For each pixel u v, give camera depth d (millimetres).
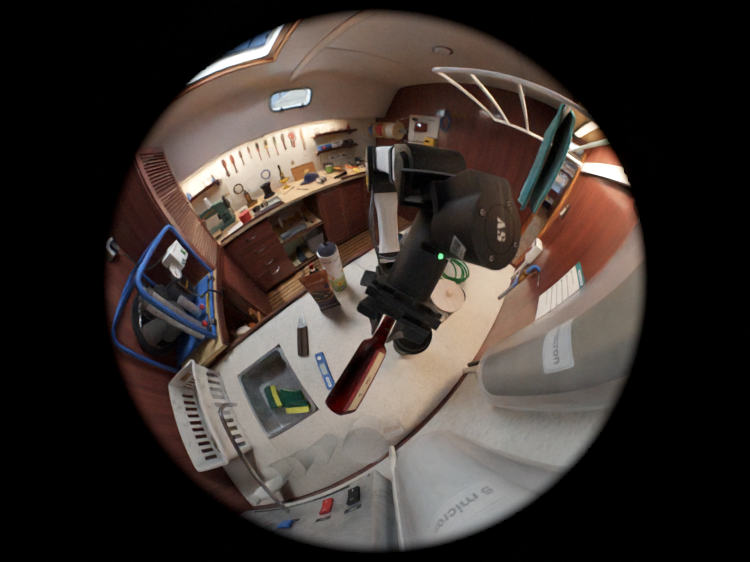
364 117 1283
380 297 145
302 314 503
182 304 289
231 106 298
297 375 391
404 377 396
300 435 280
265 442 240
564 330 58
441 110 863
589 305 84
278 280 1554
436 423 242
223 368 362
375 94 898
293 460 221
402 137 1357
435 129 1067
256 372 418
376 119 1411
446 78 103
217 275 551
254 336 453
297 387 440
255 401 339
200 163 469
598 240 82
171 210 279
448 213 98
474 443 114
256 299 1101
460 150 1072
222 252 820
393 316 138
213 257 655
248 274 1219
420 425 306
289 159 1215
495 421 122
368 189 352
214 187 820
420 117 1056
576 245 161
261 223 1046
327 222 1564
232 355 399
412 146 114
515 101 333
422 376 394
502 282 578
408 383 385
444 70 77
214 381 319
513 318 346
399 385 383
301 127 1020
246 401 312
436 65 329
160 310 153
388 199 353
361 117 1261
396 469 140
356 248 1969
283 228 1533
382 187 330
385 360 427
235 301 816
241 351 414
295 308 525
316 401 350
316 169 1530
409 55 264
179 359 263
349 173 1418
